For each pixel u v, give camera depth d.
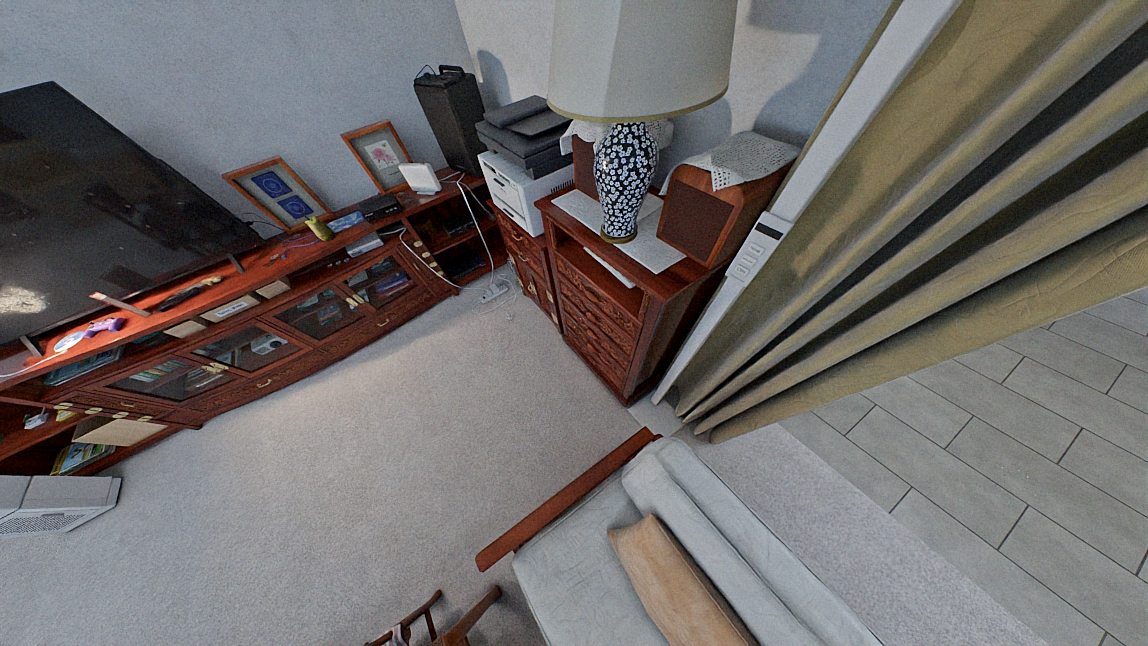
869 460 1.359
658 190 0.963
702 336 0.889
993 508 1.213
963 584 1.100
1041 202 0.409
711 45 0.412
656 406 1.600
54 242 1.127
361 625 1.231
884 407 1.482
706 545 0.615
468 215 2.051
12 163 0.965
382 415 1.778
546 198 1.013
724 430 1.311
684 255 0.776
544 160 1.032
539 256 1.352
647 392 1.670
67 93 0.935
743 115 0.710
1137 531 1.127
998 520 1.191
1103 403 1.383
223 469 1.697
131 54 1.071
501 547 0.850
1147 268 0.303
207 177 1.389
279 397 1.940
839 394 0.691
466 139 1.535
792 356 0.939
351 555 1.379
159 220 1.239
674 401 1.622
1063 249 0.391
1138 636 0.985
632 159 0.605
